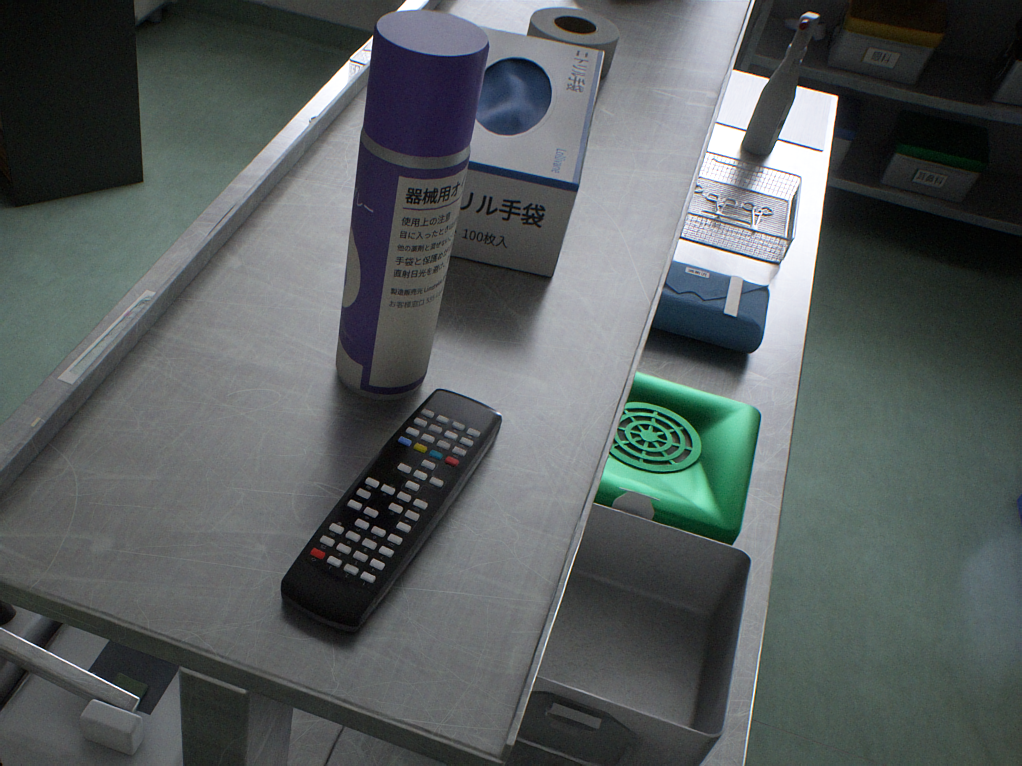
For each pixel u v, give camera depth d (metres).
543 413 0.627
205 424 0.592
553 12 0.947
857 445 2.863
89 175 3.257
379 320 0.576
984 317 3.359
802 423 2.901
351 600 0.498
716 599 1.209
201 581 0.517
